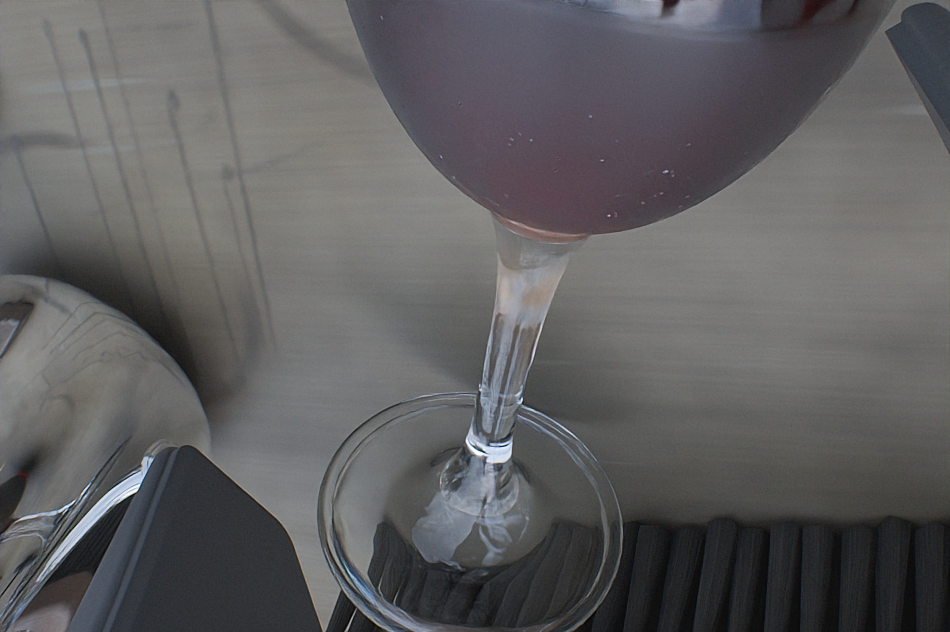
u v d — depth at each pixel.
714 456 0.219
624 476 0.231
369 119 0.193
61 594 0.203
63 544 0.204
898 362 0.190
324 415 0.249
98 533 0.212
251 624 0.074
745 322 0.195
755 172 0.175
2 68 0.212
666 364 0.207
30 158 0.226
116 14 0.195
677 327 0.201
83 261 0.242
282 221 0.215
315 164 0.203
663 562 0.231
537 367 0.218
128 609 0.066
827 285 0.185
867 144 0.166
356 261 0.215
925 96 0.052
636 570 0.227
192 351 0.250
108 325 0.227
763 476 0.218
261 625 0.075
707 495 0.227
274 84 0.194
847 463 0.209
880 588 0.203
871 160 0.167
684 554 0.227
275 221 0.215
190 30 0.192
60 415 0.212
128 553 0.070
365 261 0.215
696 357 0.204
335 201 0.207
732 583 0.218
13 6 0.201
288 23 0.185
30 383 0.212
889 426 0.200
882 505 0.213
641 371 0.211
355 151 0.198
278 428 0.258
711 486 0.225
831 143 0.168
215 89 0.199
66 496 0.207
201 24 0.191
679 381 0.209
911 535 0.216
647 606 0.221
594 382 0.216
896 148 0.165
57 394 0.214
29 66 0.210
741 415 0.210
